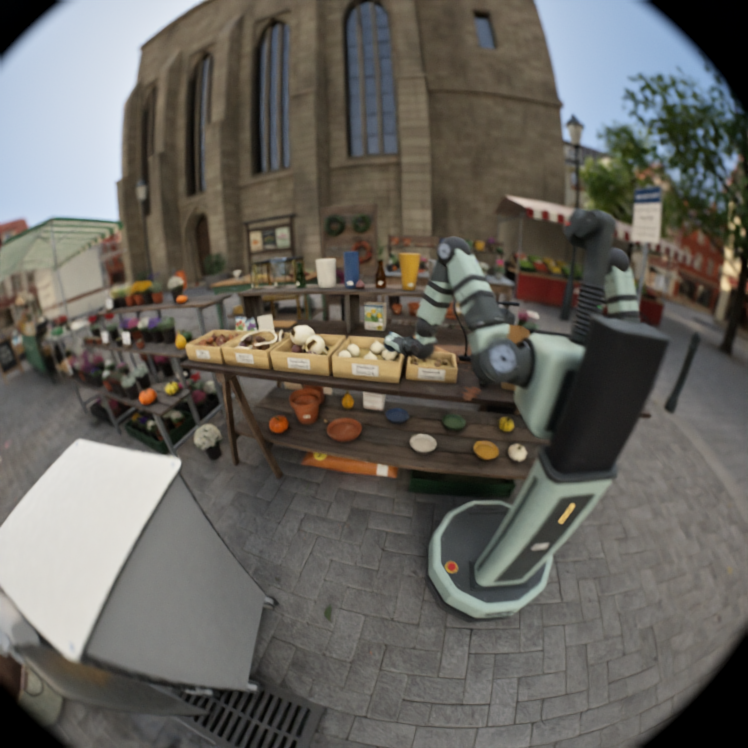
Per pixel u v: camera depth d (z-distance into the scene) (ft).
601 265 1.281
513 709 1.162
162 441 5.348
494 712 1.208
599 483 1.361
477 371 1.955
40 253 8.383
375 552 3.605
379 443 4.647
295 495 4.656
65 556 0.742
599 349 1.111
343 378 3.403
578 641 1.647
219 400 6.649
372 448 4.513
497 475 3.740
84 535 0.911
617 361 1.040
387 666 2.031
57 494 1.091
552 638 1.854
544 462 1.559
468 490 4.373
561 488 1.431
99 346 6.086
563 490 1.437
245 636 1.934
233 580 2.047
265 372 3.624
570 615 2.044
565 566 2.759
